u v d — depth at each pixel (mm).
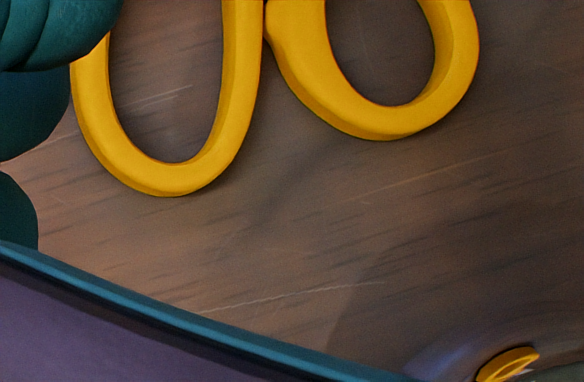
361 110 299
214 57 309
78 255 306
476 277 313
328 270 310
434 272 313
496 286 314
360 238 311
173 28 308
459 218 313
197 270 308
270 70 310
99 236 306
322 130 311
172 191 296
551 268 315
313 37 298
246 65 297
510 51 315
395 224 312
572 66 316
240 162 309
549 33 316
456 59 301
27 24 106
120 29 307
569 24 316
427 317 312
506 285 314
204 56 309
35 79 129
